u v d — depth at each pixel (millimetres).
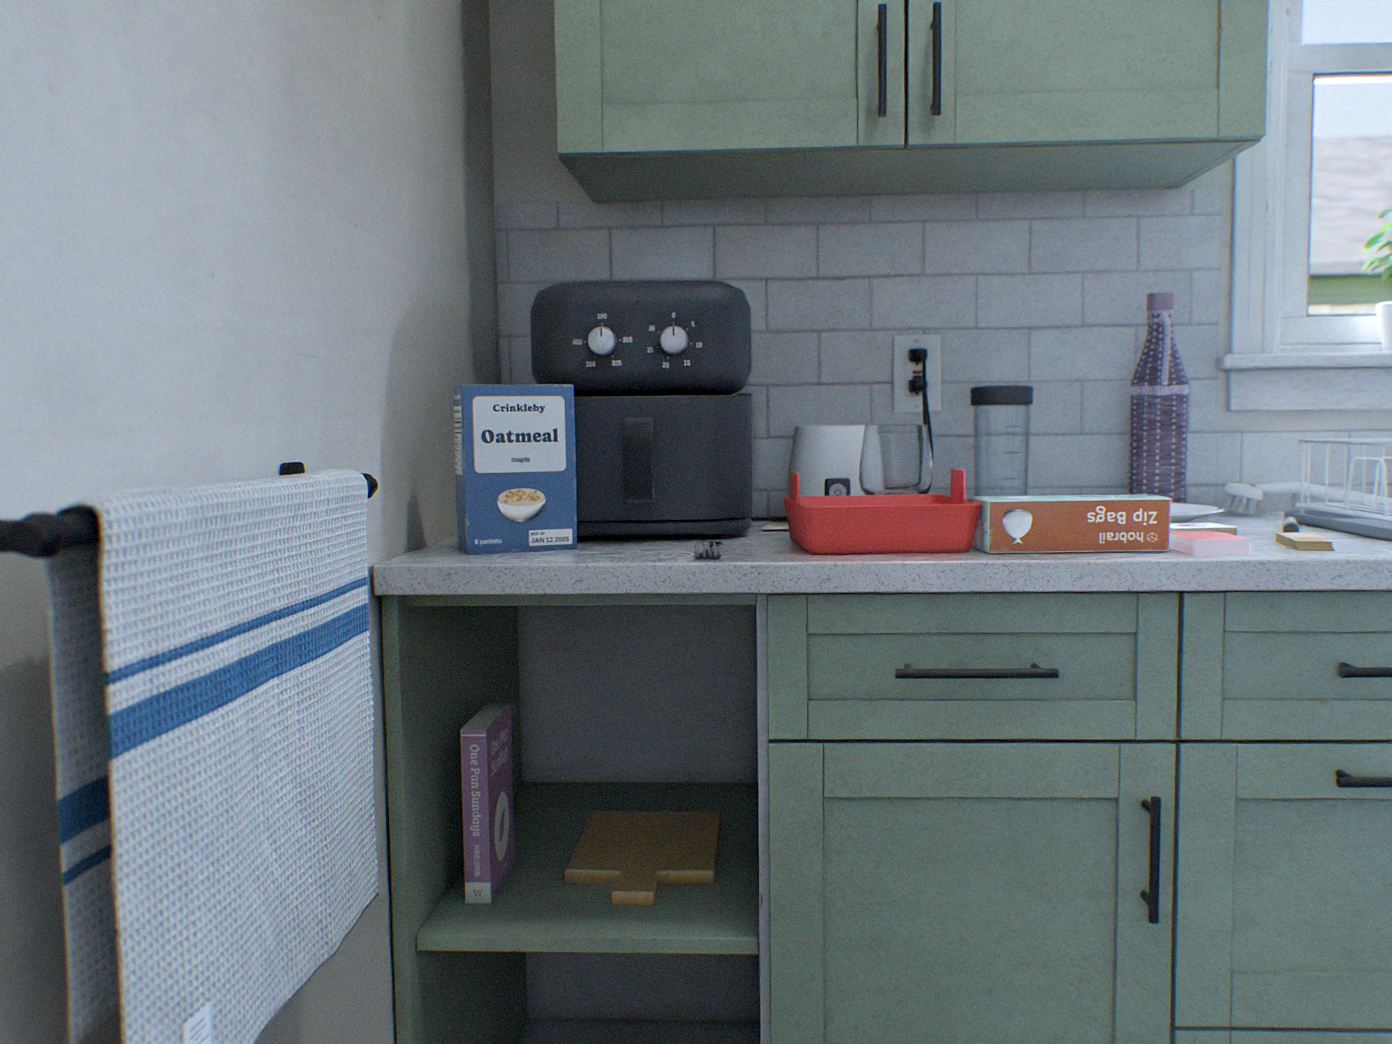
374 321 1297
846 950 1312
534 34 1845
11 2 678
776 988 1311
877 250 1836
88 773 663
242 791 781
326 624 930
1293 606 1249
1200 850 1275
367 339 1274
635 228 1852
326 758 926
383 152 1332
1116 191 1811
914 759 1283
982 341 1839
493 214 1864
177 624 700
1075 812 1286
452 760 1513
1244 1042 1290
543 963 1953
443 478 1566
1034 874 1294
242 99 975
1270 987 1284
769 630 1279
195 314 892
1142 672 1262
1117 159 1600
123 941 643
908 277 1837
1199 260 1813
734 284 1851
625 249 1855
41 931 699
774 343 1855
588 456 1471
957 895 1301
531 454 1373
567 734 1919
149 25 829
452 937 1347
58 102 722
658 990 1947
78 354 741
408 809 1329
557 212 1855
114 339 782
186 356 878
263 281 1013
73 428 735
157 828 678
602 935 1342
